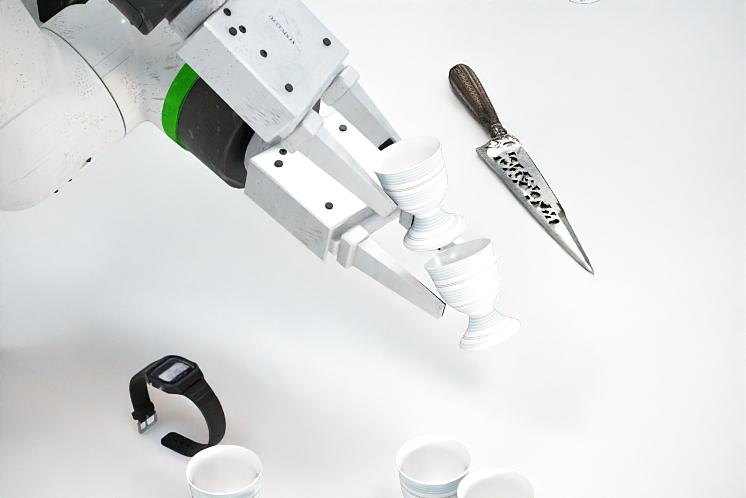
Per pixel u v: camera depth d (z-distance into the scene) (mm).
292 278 1568
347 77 1320
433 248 1309
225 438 1398
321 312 1526
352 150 1401
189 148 1427
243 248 1608
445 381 1446
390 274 1341
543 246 1595
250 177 1386
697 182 1672
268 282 1564
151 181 1704
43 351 1495
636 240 1598
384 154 1320
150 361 1479
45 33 1424
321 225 1349
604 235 1606
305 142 1276
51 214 1663
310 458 1375
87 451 1390
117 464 1377
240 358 1479
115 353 1490
